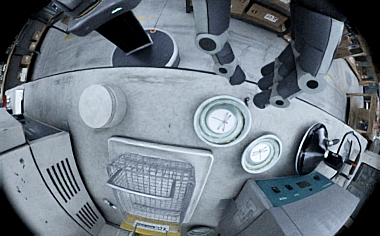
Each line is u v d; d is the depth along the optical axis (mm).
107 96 154
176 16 853
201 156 212
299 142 212
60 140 159
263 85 115
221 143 190
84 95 152
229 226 189
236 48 947
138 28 477
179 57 889
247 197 187
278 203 126
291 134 207
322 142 157
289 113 197
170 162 204
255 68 990
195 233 281
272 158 203
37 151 93
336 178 270
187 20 871
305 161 173
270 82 105
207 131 195
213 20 60
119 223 300
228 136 196
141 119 202
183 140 209
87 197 221
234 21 857
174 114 200
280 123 202
